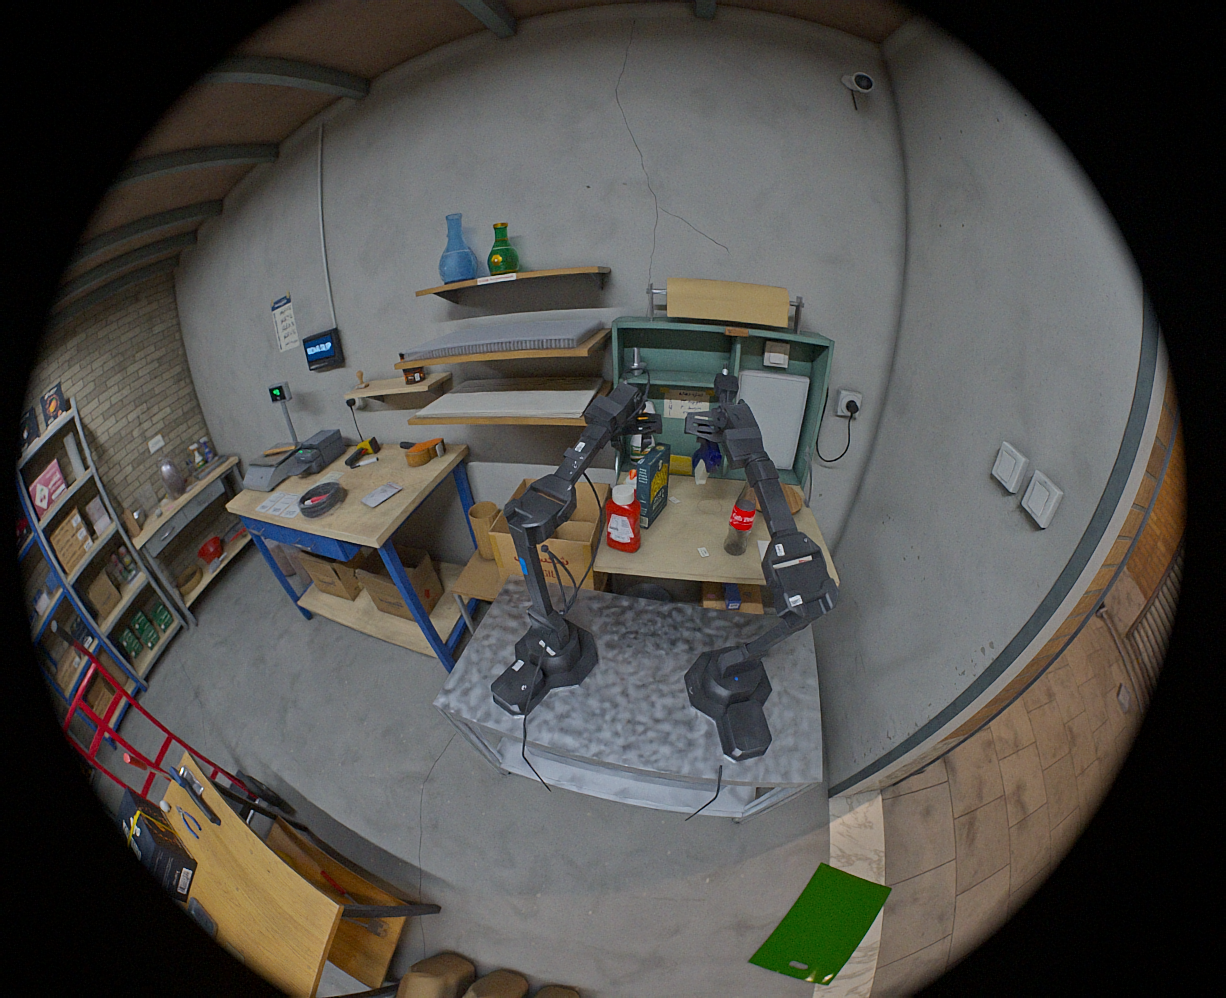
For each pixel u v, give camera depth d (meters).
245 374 1.468
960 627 0.562
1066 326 0.211
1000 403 0.462
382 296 1.143
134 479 1.134
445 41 0.466
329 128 0.672
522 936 0.569
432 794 1.011
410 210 0.935
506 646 0.906
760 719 0.649
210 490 1.646
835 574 0.792
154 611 1.200
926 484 0.784
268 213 0.896
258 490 1.264
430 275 1.080
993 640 0.436
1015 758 0.621
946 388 0.667
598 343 0.923
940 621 0.647
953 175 0.355
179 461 1.586
